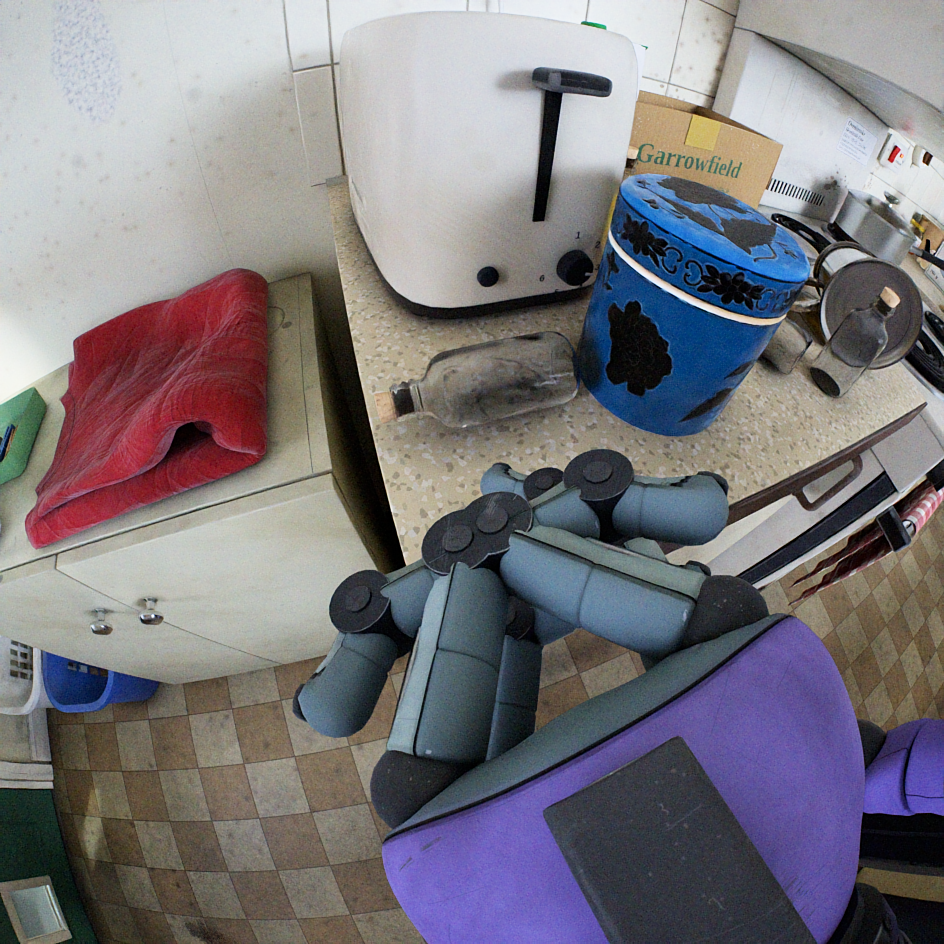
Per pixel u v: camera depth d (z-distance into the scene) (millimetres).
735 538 605
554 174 187
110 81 184
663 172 342
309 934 543
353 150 236
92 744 706
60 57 118
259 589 463
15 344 348
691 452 217
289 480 342
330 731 70
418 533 185
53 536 274
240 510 326
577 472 92
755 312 143
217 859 620
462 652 70
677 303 155
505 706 93
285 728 850
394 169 179
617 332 191
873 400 263
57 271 321
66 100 166
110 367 389
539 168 181
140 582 353
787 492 237
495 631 76
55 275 322
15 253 259
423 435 214
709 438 223
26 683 648
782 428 233
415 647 81
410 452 208
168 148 291
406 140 161
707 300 146
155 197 331
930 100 123
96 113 204
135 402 361
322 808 751
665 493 80
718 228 136
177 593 402
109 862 510
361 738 859
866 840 234
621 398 214
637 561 73
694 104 399
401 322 262
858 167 478
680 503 78
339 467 405
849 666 935
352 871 667
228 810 706
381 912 609
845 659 949
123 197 306
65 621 363
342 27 253
